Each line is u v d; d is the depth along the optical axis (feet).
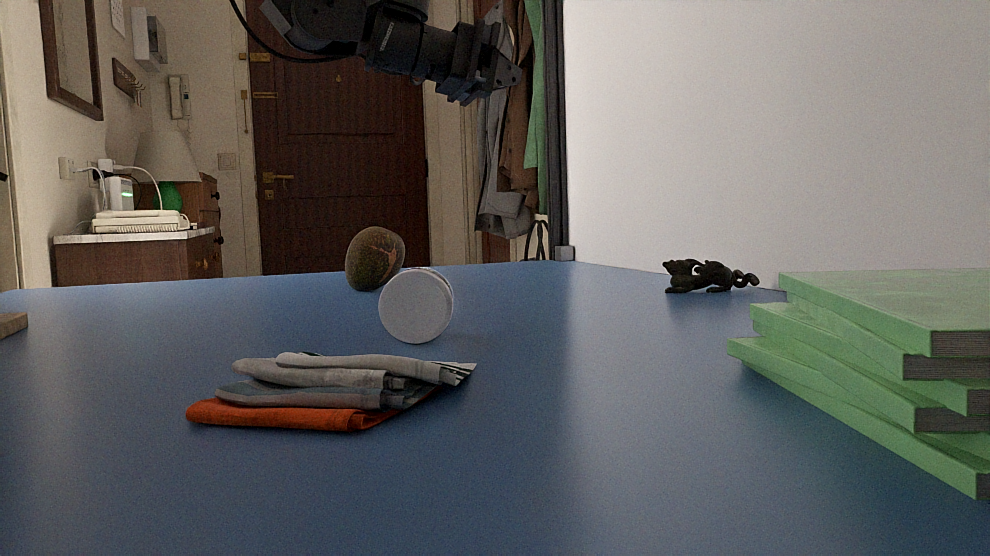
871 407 1.092
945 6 2.077
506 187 9.103
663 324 2.132
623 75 3.905
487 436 1.145
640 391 1.386
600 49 4.148
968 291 1.204
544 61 4.682
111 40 9.557
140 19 10.938
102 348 2.060
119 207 7.415
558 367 1.614
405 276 1.933
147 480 1.007
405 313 1.943
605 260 4.243
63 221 7.030
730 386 1.401
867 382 1.032
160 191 8.833
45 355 1.984
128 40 10.654
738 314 2.269
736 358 1.645
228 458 1.086
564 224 4.725
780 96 2.745
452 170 13.507
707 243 3.252
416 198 13.383
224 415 1.236
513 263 4.621
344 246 13.131
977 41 1.992
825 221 2.562
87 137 8.080
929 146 2.151
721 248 3.154
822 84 2.539
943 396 0.902
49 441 1.204
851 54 2.410
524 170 8.602
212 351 1.954
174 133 8.752
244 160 12.575
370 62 2.750
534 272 3.944
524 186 8.608
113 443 1.180
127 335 2.276
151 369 1.748
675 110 3.439
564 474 0.973
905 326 0.952
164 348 2.025
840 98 2.465
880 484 0.906
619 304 2.584
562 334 2.024
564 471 0.984
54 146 6.897
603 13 4.087
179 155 8.736
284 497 0.928
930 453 0.933
